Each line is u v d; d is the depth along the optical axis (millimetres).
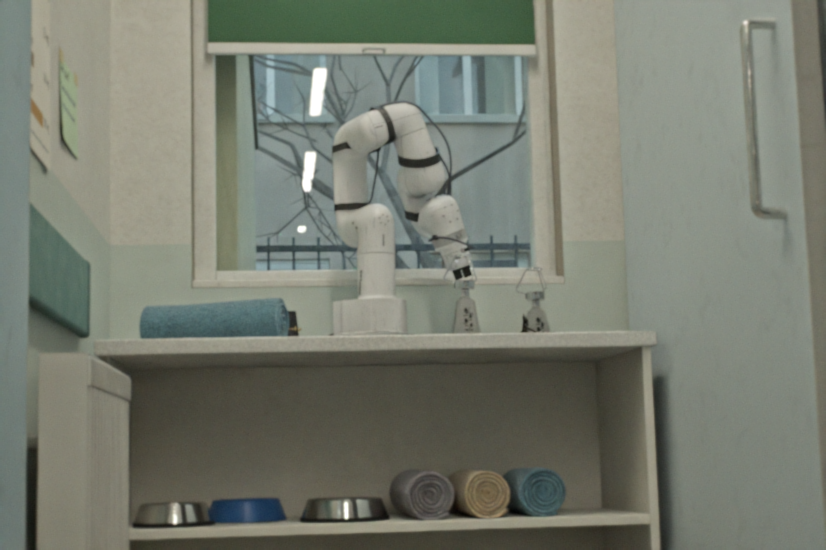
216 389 2944
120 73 3028
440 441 2979
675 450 2616
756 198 2030
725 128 2306
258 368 2960
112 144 3005
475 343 2603
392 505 2950
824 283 1954
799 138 1982
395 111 2857
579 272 3075
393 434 2971
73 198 2443
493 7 3196
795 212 2001
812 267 1955
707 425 2421
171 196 3003
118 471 2176
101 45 2873
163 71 3039
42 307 1999
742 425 2239
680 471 2586
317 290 3008
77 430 1835
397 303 2772
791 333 2022
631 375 2737
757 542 2176
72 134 2423
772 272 2096
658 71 2701
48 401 1837
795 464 2013
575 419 3017
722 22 2314
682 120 2547
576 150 3113
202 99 3121
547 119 3200
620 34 2991
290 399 2958
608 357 2926
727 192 2299
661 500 2715
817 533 1934
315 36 3142
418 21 3173
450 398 2994
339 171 2927
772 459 2106
